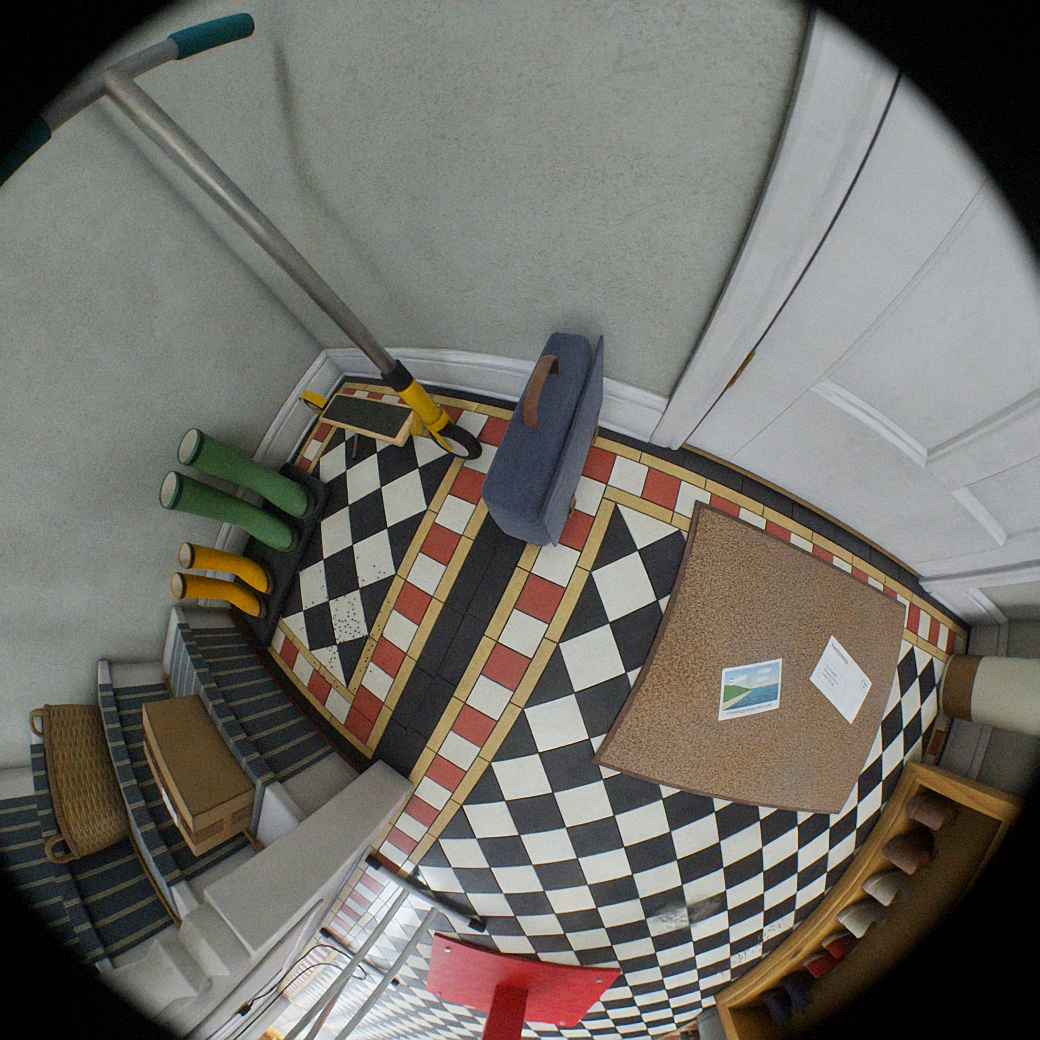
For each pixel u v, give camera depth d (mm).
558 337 325
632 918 182
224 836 173
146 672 369
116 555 314
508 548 509
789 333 164
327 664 529
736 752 276
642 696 364
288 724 451
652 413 417
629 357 350
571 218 189
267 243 137
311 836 197
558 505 316
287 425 703
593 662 412
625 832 284
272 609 611
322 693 511
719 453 419
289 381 656
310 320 566
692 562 404
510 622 467
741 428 334
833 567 306
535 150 126
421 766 416
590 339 356
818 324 131
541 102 78
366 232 273
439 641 487
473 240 259
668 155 88
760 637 328
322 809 252
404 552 557
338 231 273
